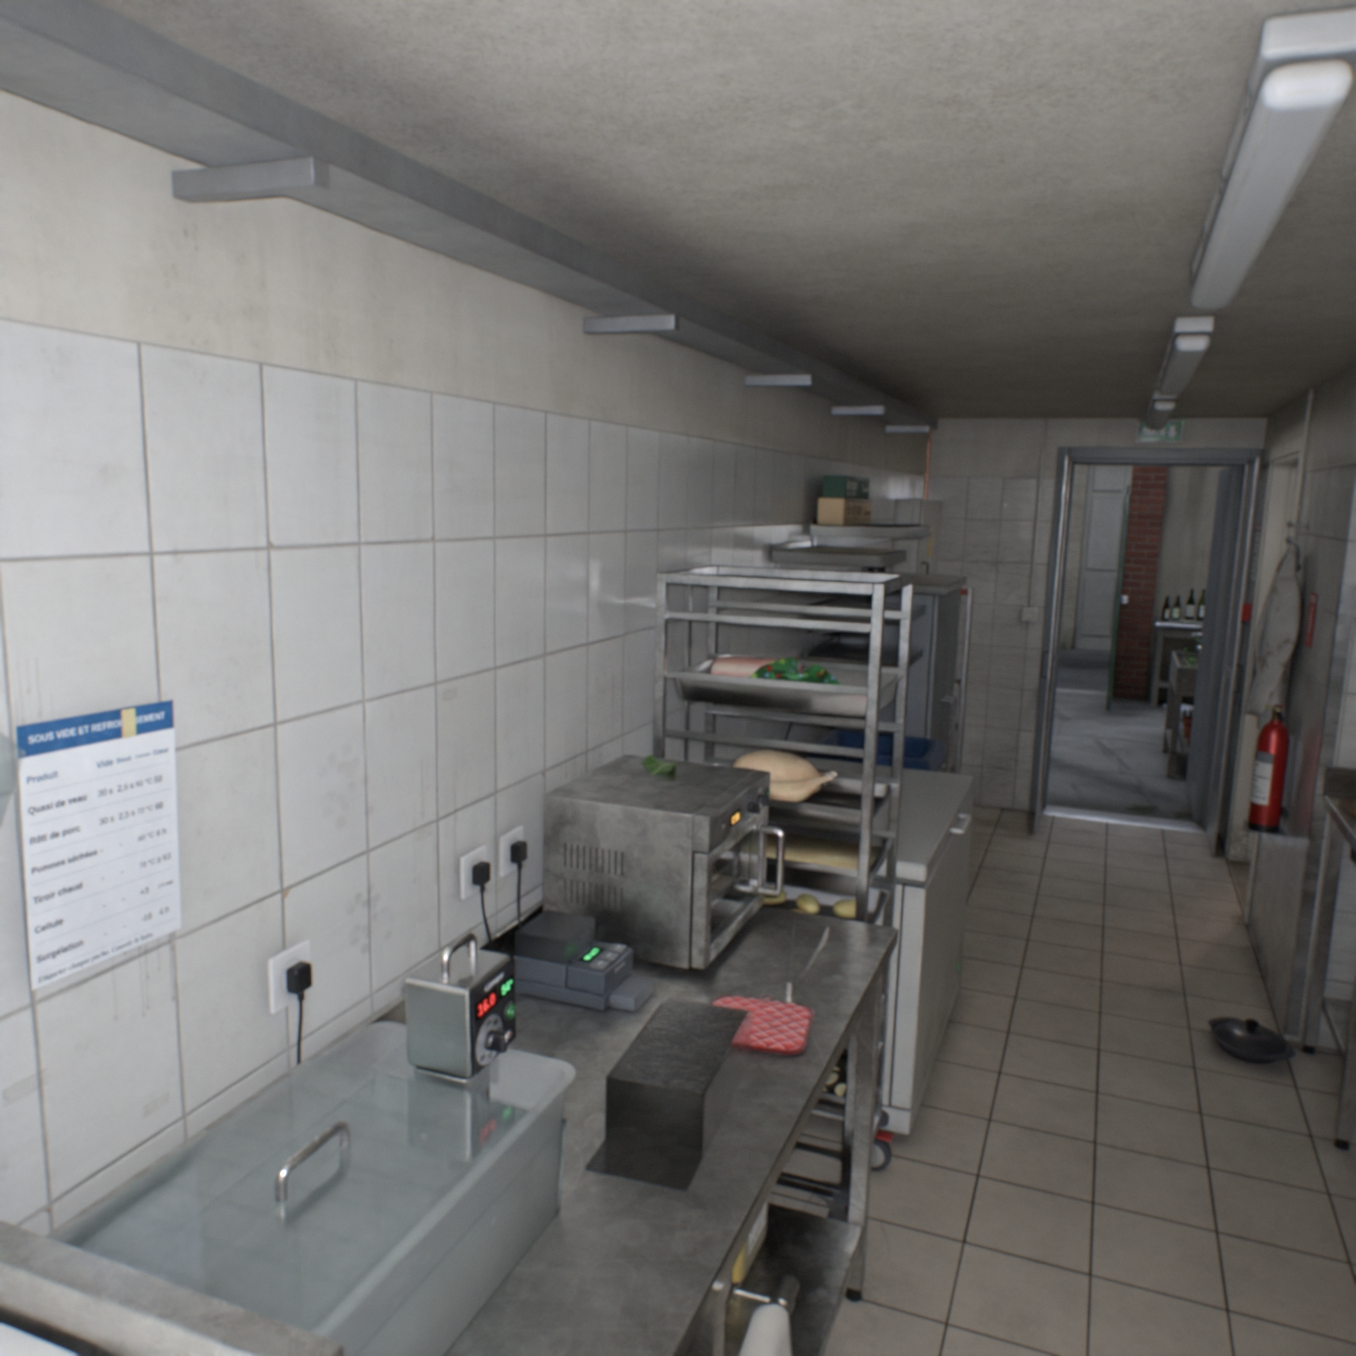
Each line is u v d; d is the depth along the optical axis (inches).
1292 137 48.06
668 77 52.26
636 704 109.24
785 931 94.26
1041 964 174.85
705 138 60.98
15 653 46.53
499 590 82.92
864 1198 98.10
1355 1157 124.53
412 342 70.32
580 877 87.08
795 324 124.67
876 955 89.75
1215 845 239.39
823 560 143.43
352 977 70.11
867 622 161.66
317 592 63.92
